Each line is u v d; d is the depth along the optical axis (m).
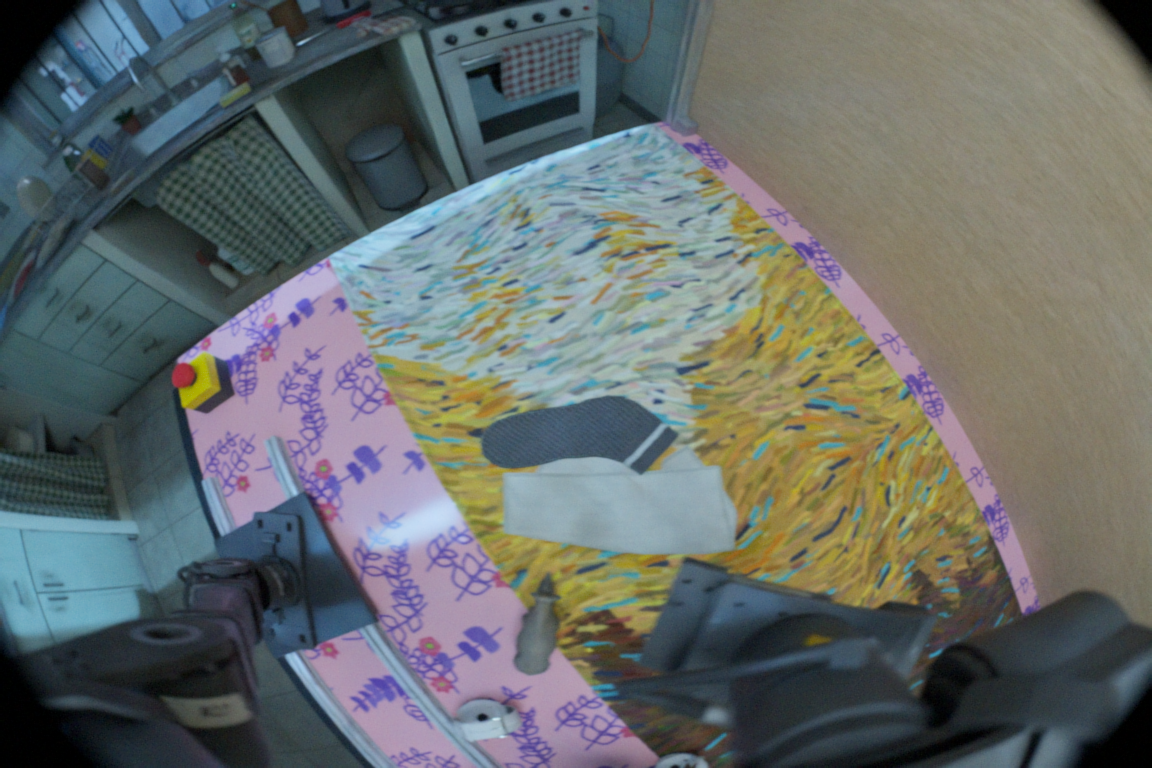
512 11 0.885
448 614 0.406
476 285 0.533
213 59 0.789
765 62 0.410
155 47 0.574
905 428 0.475
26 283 0.556
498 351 0.504
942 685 0.068
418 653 0.387
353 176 1.722
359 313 0.521
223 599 0.197
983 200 0.290
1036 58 0.133
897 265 0.456
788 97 0.427
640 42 1.419
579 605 0.412
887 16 0.229
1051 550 0.345
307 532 0.405
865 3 0.235
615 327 0.515
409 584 0.416
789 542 0.433
